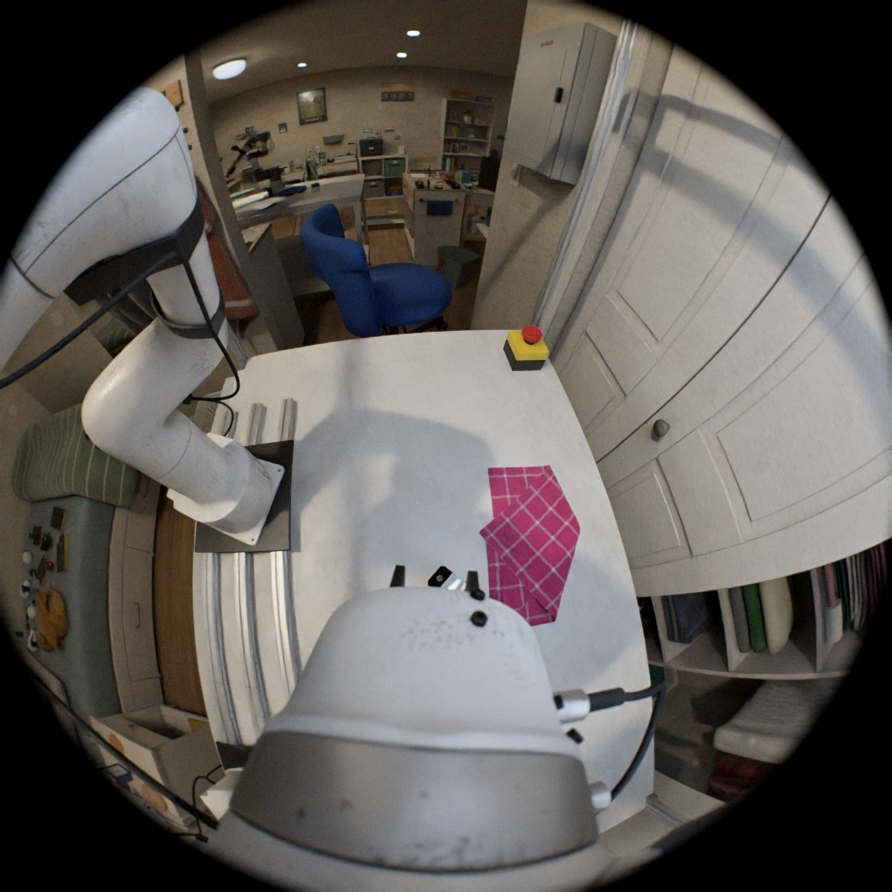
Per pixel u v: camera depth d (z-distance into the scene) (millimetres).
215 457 272
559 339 766
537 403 522
